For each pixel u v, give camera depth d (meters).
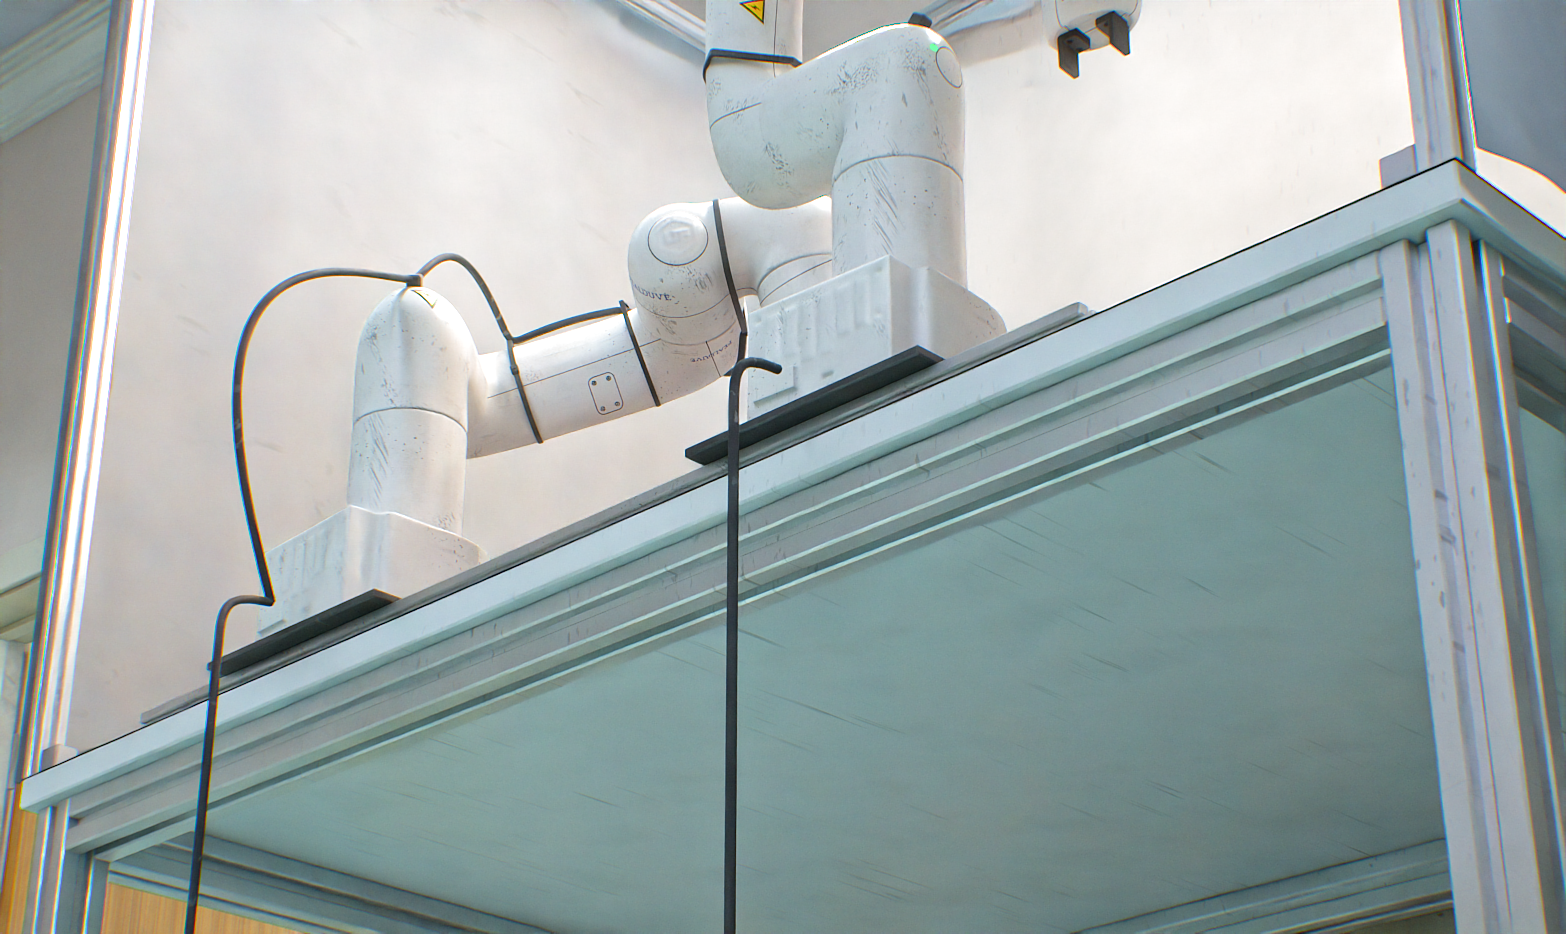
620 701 1.788
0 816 4.862
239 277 2.302
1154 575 1.608
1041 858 2.077
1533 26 1.307
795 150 1.679
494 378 2.043
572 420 2.047
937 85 1.637
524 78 2.636
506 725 1.826
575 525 1.639
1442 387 1.234
